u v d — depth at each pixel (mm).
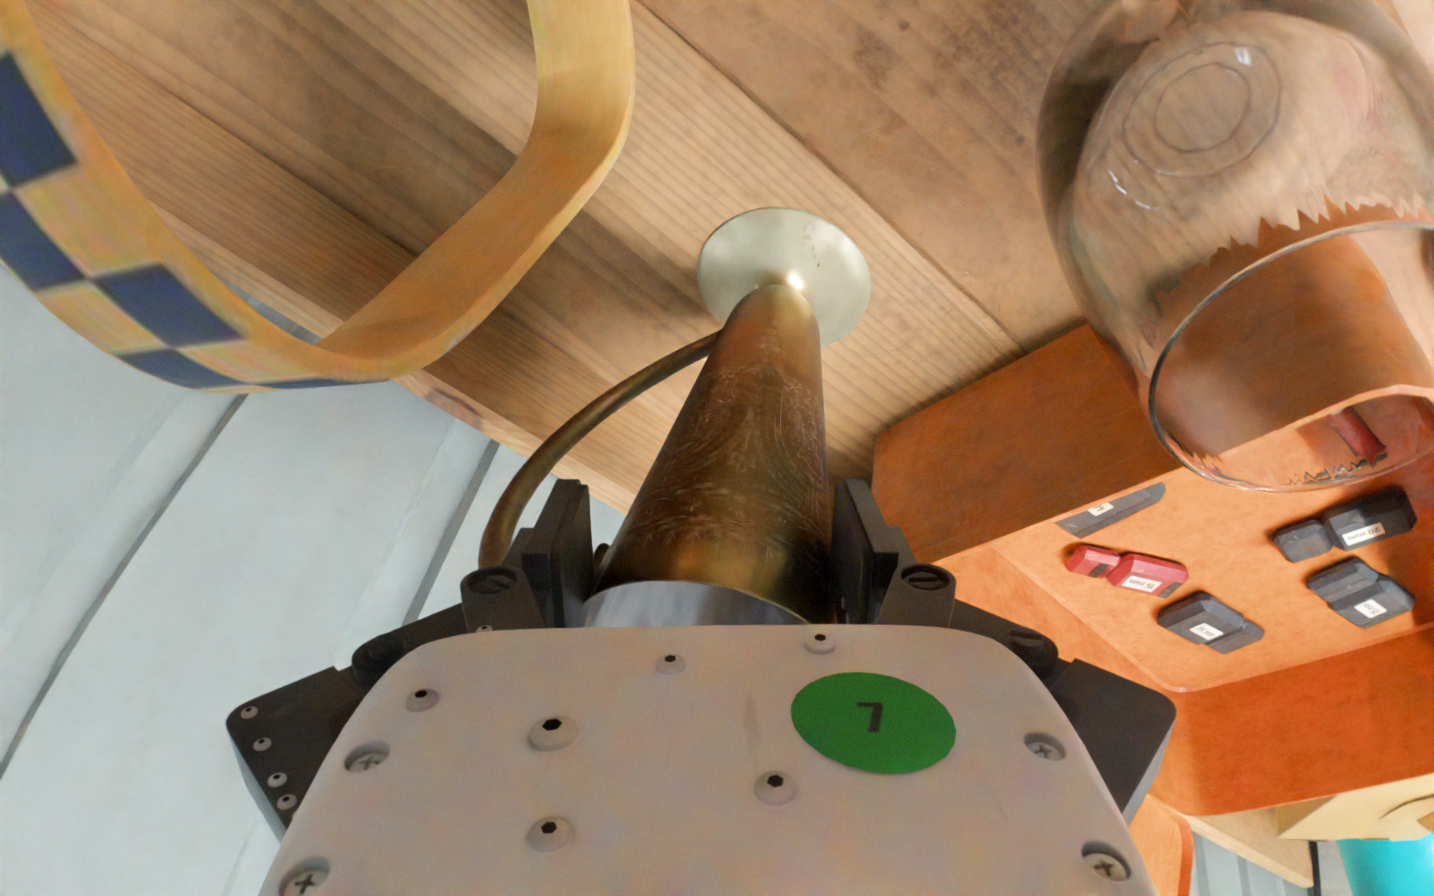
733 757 88
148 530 218
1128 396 235
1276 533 334
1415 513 317
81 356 220
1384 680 382
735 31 216
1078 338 266
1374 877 493
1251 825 577
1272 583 370
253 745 109
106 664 195
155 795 190
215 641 217
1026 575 389
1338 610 361
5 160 65
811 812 81
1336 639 400
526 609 135
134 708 195
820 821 79
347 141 259
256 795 109
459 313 125
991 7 201
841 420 332
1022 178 237
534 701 98
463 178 266
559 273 292
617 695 100
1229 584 375
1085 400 248
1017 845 79
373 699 100
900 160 239
